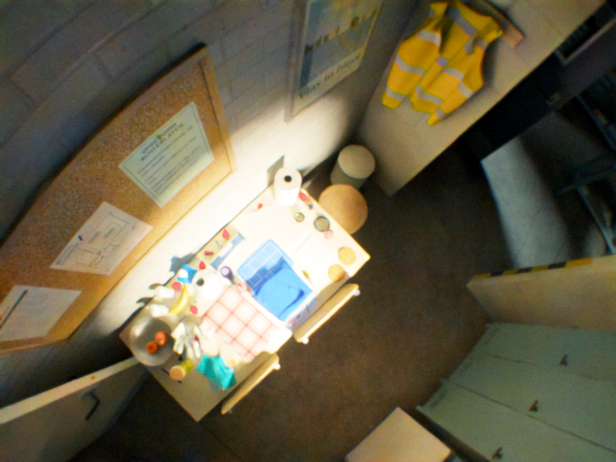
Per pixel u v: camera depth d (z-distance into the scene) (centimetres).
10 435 69.2
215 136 77.8
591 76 93.1
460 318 225.0
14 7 18.5
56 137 40.3
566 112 239.5
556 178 233.5
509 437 120.2
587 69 92.7
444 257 227.9
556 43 54.5
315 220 153.4
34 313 69.9
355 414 220.7
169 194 84.5
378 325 224.7
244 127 88.1
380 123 170.0
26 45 24.0
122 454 217.7
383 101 136.9
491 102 97.1
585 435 80.4
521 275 163.8
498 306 202.9
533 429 110.1
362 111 168.7
